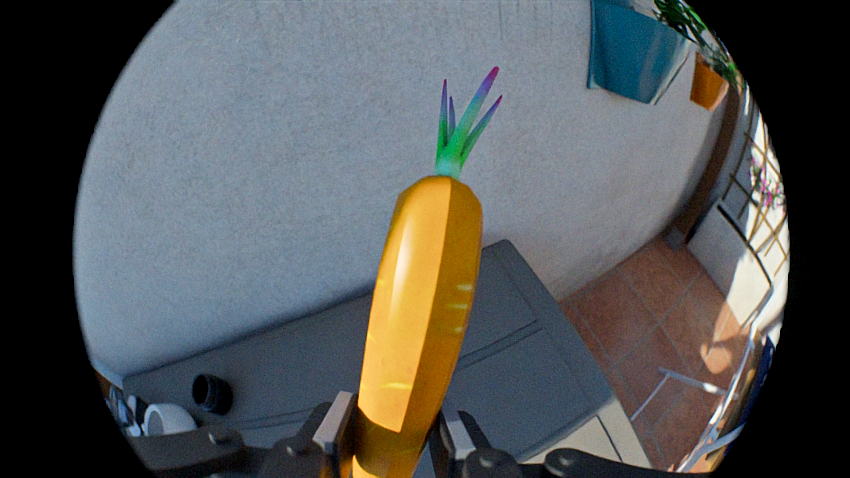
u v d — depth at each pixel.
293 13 0.109
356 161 0.228
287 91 0.155
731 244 0.551
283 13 0.105
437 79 0.196
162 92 0.088
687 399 0.456
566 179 0.364
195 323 0.275
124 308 0.176
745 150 0.377
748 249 0.441
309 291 0.330
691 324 0.628
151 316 0.219
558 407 0.204
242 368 0.266
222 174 0.174
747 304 0.450
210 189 0.176
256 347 0.287
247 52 0.115
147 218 0.147
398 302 0.065
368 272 0.348
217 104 0.131
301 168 0.209
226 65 0.112
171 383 0.238
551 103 0.251
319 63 0.150
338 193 0.245
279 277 0.290
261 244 0.246
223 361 0.273
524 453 0.183
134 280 0.171
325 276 0.321
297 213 0.241
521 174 0.321
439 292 0.063
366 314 0.306
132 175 0.110
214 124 0.141
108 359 0.181
